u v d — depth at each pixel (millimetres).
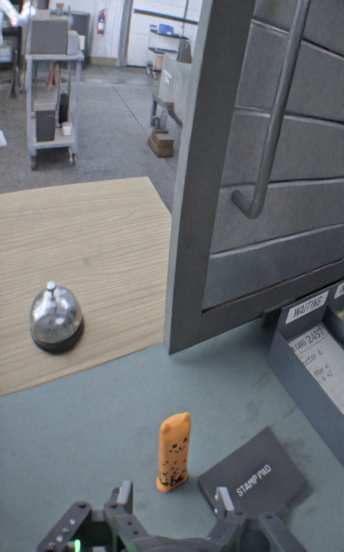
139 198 726
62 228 554
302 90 389
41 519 222
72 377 356
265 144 327
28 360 341
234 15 280
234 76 312
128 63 6209
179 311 406
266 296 533
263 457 359
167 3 6173
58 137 2485
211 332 472
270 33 320
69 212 596
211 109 312
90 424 324
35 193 598
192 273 393
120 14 5662
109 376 382
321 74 399
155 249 610
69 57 2154
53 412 312
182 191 333
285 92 304
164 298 524
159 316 492
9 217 513
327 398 403
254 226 441
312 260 592
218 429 386
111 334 431
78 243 542
